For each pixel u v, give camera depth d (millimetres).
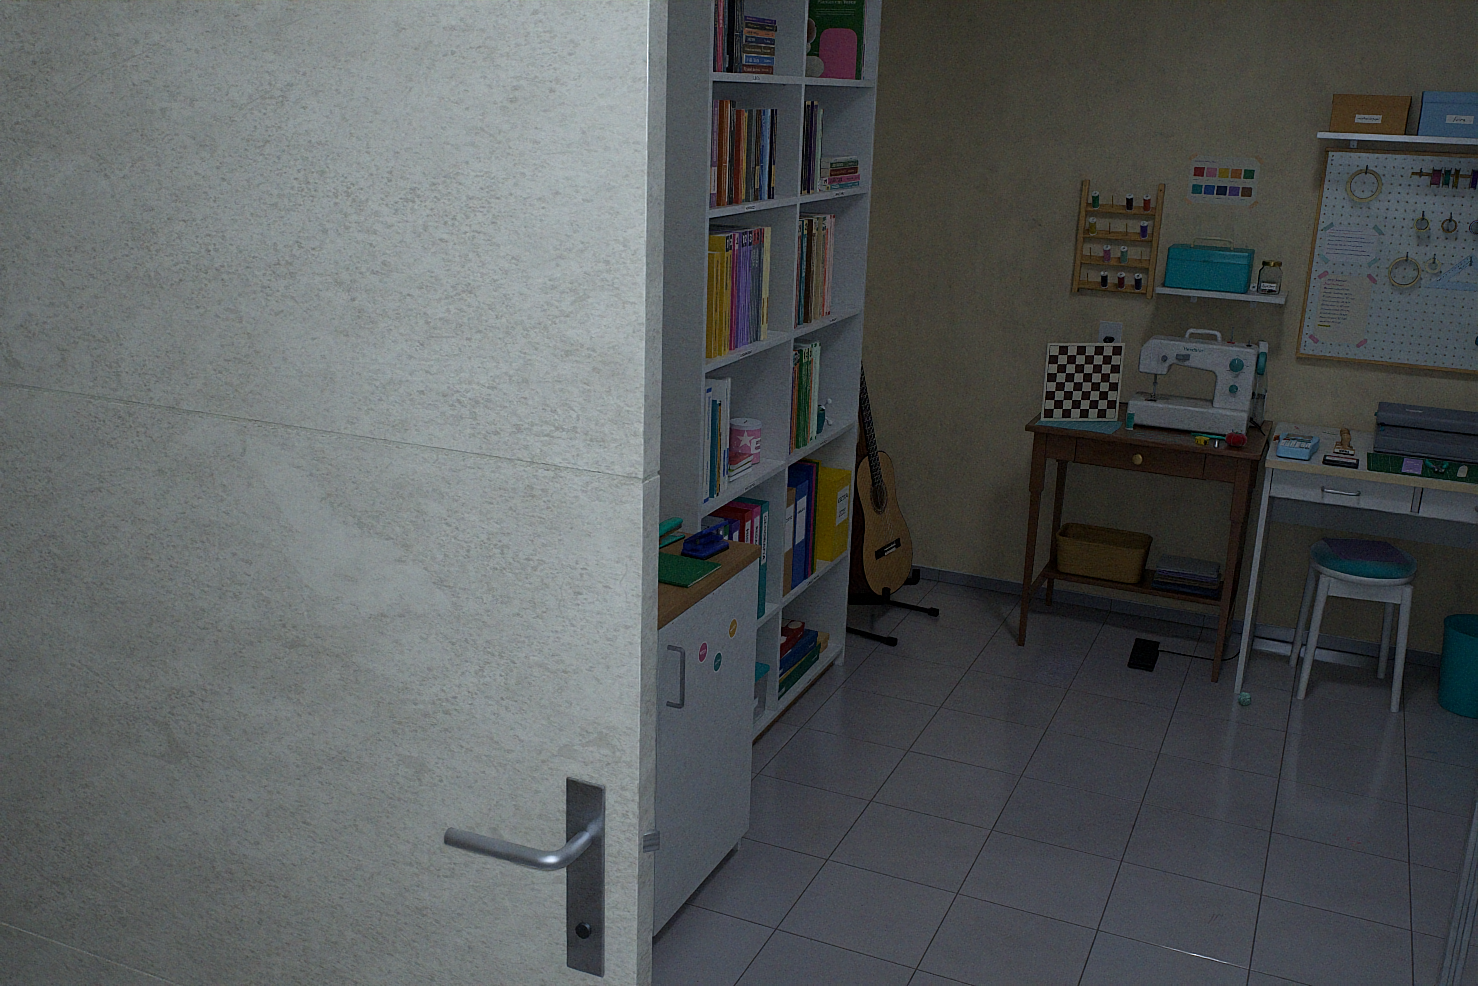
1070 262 4666
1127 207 4514
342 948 1505
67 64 1352
